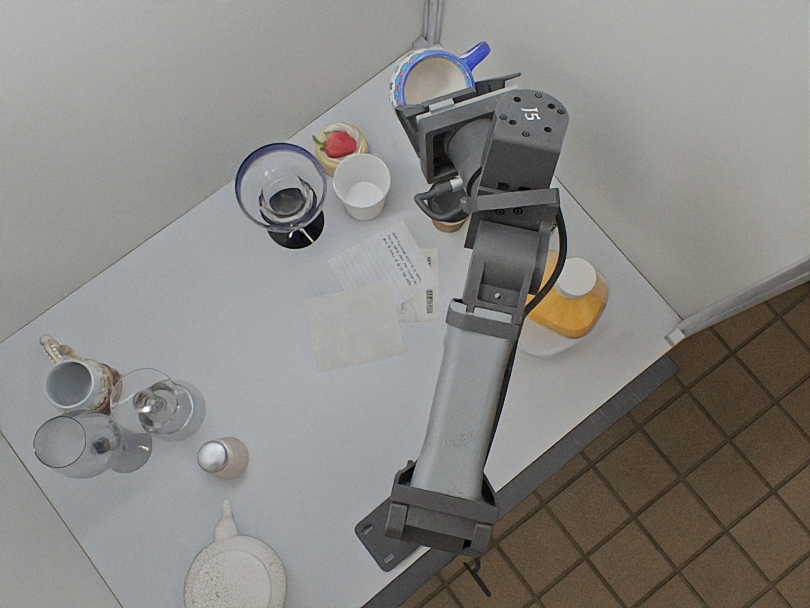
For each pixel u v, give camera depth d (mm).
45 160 893
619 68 905
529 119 657
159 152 1032
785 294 2112
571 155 1144
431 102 758
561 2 918
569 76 1007
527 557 1974
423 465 682
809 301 2109
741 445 2033
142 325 1185
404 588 1117
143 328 1184
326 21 1042
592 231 1220
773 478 2018
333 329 1186
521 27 1029
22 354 1175
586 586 1962
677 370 1182
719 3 714
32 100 801
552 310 980
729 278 1004
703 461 2026
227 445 1068
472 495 678
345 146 1177
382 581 1116
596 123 1026
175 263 1205
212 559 1044
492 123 667
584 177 1154
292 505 1135
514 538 1982
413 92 919
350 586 1114
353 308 1191
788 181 792
